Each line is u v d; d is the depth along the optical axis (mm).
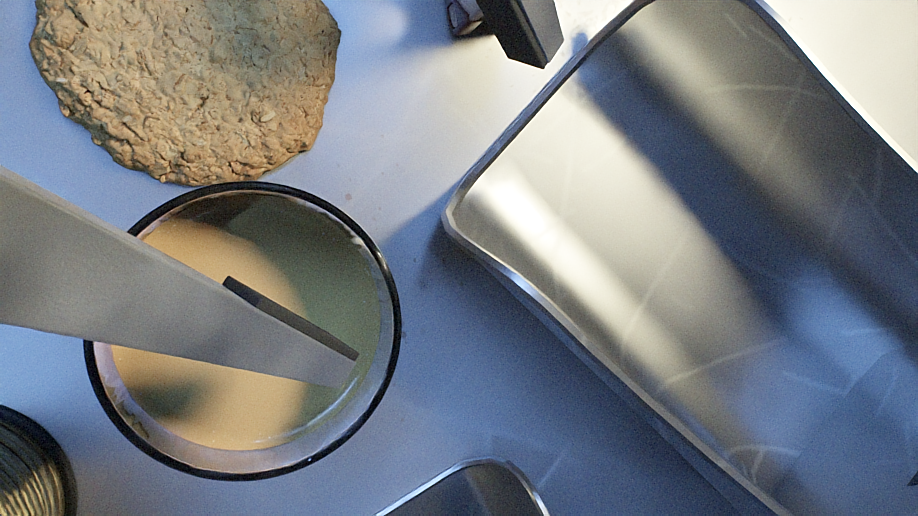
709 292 347
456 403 317
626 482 339
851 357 367
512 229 318
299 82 287
